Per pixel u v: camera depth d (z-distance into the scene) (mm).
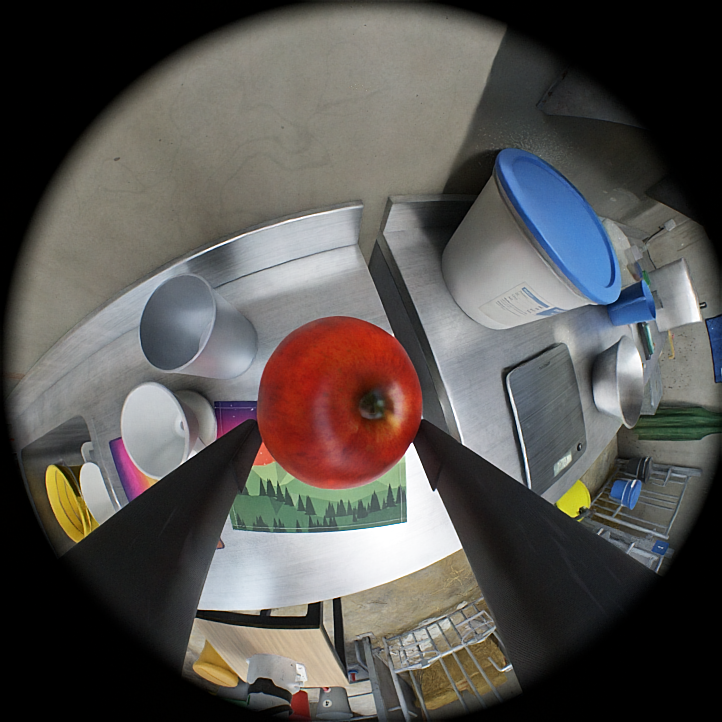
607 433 368
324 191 226
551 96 89
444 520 307
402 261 332
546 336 360
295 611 925
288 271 325
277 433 61
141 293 216
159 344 194
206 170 133
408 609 1026
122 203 103
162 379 273
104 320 205
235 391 291
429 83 104
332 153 174
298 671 254
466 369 323
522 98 106
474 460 65
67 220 66
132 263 175
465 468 61
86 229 92
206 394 284
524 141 174
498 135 169
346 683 264
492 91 106
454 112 139
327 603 971
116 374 256
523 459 320
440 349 321
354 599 1000
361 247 384
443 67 85
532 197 159
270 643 278
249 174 162
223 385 290
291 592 253
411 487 308
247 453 71
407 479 309
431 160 211
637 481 881
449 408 319
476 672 645
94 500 264
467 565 1130
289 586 255
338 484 65
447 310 331
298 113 116
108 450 232
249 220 225
